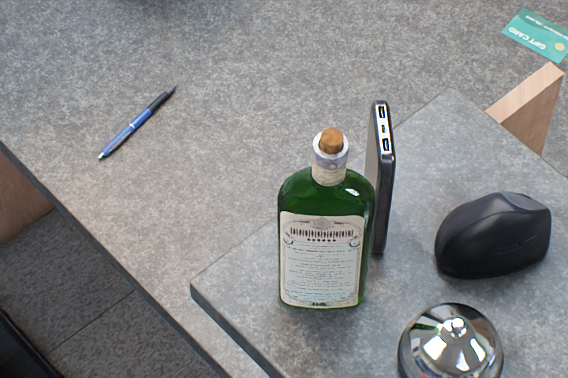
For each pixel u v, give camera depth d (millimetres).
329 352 1108
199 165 1618
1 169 2277
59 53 1716
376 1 1769
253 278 1147
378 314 1128
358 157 1219
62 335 2322
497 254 1122
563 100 1678
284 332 1118
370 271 1152
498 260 1126
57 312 2348
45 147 1632
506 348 1111
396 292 1140
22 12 1755
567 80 1696
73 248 2422
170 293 1518
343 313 1128
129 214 1578
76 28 1740
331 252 1054
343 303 1122
